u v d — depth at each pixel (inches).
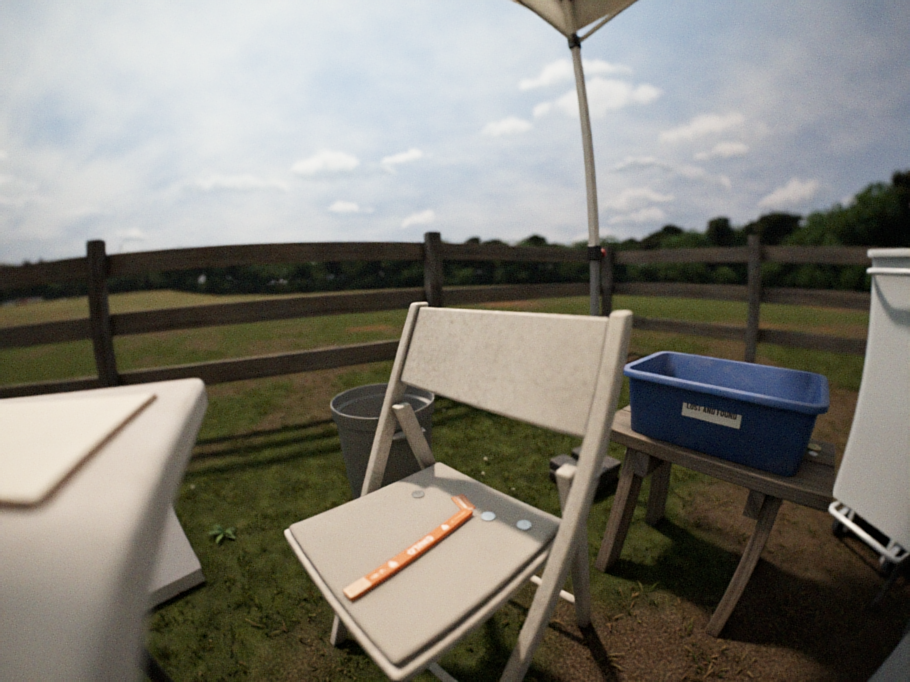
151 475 5.98
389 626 12.04
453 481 25.12
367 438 41.11
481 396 21.01
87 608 2.06
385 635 11.50
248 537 36.61
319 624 25.08
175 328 63.80
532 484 51.89
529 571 16.11
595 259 46.39
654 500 37.03
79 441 6.01
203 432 67.74
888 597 11.57
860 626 11.22
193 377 66.81
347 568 15.70
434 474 26.21
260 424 75.44
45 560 2.32
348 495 49.36
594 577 30.94
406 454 42.81
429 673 20.66
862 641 9.68
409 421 26.69
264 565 32.12
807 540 25.62
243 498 44.77
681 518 37.86
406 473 43.18
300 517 42.67
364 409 53.10
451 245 102.66
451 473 26.32
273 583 29.56
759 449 20.55
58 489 3.98
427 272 96.95
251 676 17.37
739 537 31.00
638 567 31.08
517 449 64.42
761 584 22.77
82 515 3.71
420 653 11.00
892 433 19.38
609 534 31.78
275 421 77.90
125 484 5.12
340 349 87.09
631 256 135.18
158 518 5.44
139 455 6.45
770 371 26.49
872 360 23.68
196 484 46.74
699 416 25.09
